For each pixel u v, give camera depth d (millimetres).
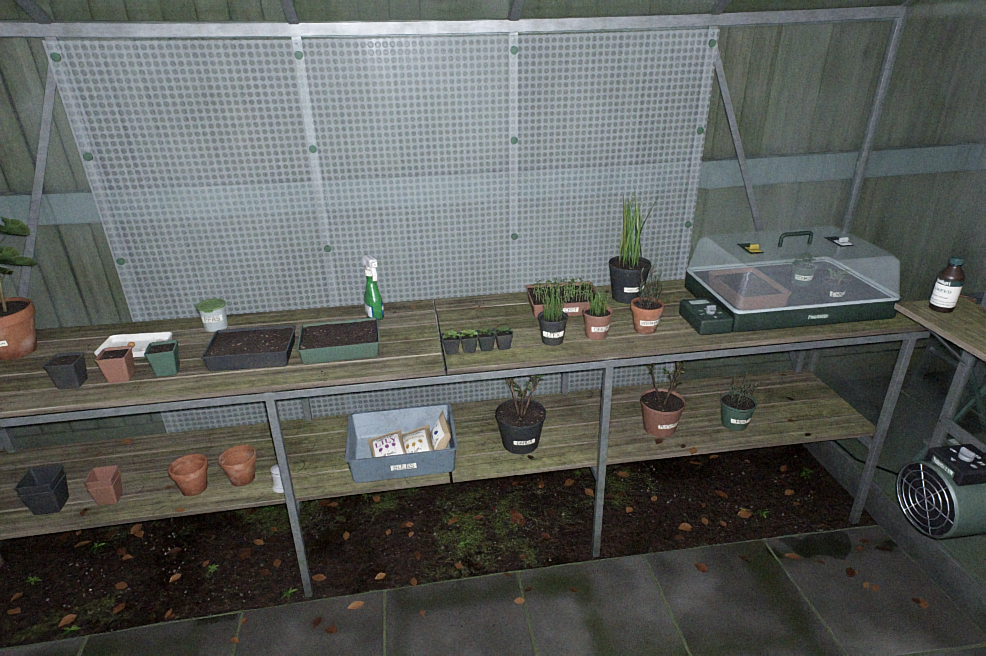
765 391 2501
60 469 1972
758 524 2369
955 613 2040
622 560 2226
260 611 2068
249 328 1948
